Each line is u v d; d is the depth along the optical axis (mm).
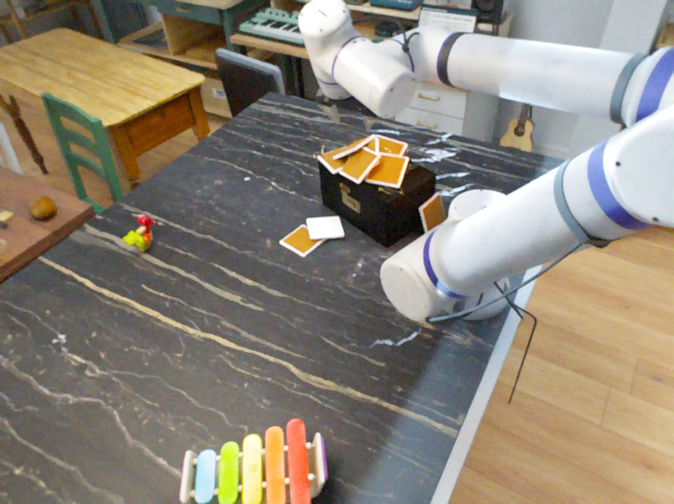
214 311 1350
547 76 811
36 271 1492
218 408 1141
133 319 1342
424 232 1543
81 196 2375
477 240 888
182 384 1190
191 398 1162
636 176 594
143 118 2433
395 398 1139
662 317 2302
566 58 794
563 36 2729
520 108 3095
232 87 2560
